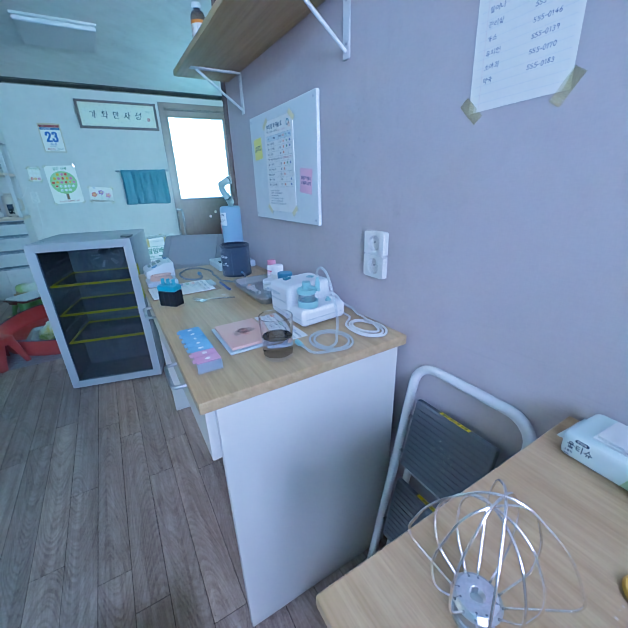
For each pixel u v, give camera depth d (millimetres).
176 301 1036
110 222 4283
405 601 299
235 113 1391
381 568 325
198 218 4913
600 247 447
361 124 778
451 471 680
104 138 3989
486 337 622
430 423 722
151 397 1846
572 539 344
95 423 1656
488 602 271
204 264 1748
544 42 449
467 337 658
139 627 878
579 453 428
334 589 309
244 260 1349
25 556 1061
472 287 624
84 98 3788
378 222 802
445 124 598
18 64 3095
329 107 864
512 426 616
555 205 481
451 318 680
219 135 4725
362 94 755
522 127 495
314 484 813
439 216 651
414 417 758
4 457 1464
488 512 229
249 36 960
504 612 289
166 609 914
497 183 543
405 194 712
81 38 2513
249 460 683
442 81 585
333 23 784
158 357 2022
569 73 434
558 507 378
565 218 474
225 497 1236
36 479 1345
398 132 692
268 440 692
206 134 4638
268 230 1365
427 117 626
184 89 4078
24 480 1342
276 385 645
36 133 3678
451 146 598
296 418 713
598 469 412
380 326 838
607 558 326
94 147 3968
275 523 785
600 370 478
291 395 685
